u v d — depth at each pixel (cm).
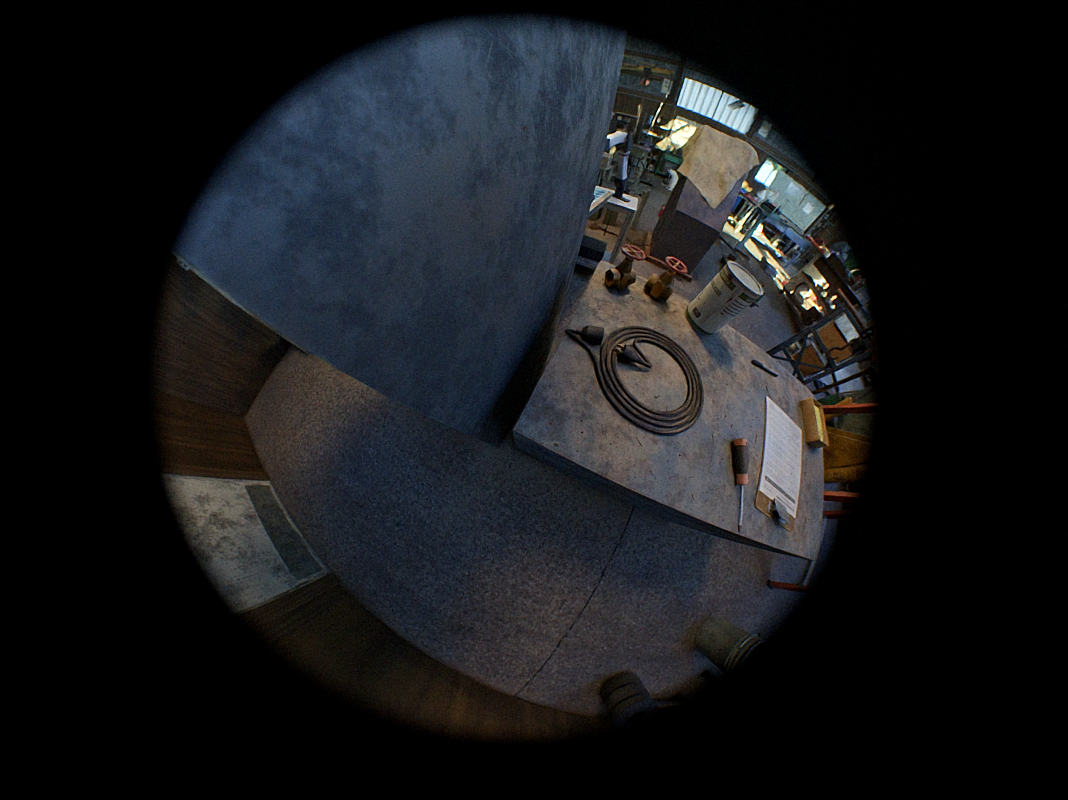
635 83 220.8
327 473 95.4
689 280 161.9
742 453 25.9
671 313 43.9
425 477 97.2
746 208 330.0
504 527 86.8
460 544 82.9
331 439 104.8
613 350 37.9
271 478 89.7
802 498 20.5
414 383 15.5
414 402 16.6
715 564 65.5
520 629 62.4
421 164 6.7
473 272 15.7
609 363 36.9
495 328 26.0
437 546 82.1
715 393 34.3
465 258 13.9
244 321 90.6
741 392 34.0
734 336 41.1
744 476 24.3
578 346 39.7
